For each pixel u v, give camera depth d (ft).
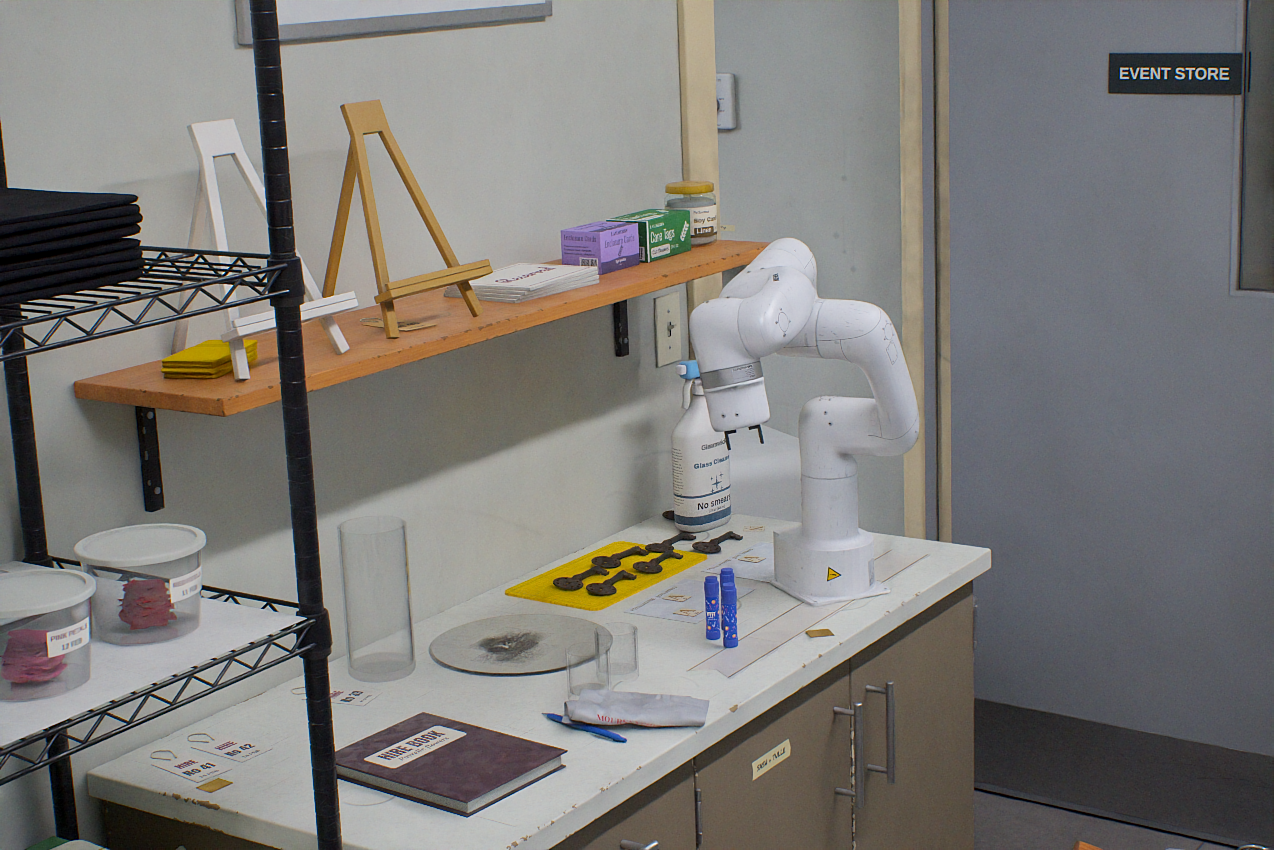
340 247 8.790
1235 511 13.194
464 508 9.890
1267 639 13.248
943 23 13.869
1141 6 12.864
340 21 8.789
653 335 11.111
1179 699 13.696
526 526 10.319
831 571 9.638
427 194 9.443
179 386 7.644
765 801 8.845
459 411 9.787
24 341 7.453
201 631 6.727
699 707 8.319
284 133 6.526
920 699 10.038
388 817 7.497
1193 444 13.266
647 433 11.153
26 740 5.891
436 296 9.365
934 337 14.363
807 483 9.675
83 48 7.717
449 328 8.574
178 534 6.794
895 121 14.690
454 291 9.303
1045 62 13.311
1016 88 13.466
